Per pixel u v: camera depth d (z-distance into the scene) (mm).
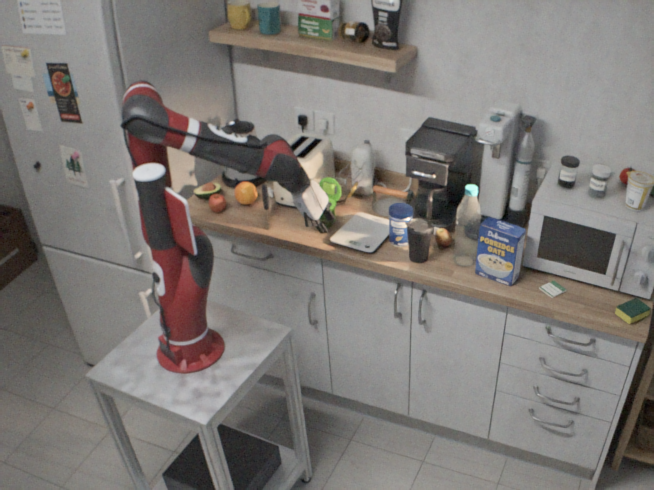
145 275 2399
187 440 2714
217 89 2409
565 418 2558
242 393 1954
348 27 2163
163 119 1523
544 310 2198
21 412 2676
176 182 2345
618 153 2355
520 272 2308
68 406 2741
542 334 2317
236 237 2367
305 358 2704
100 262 2418
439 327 2414
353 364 2655
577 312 2189
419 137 2254
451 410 2688
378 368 2634
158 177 1569
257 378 2014
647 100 2203
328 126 2549
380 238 2314
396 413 2885
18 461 2500
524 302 2197
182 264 1771
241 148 1675
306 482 2643
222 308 2156
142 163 1711
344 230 2323
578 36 2118
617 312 2197
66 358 2938
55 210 2289
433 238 2390
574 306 2210
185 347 1904
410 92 2389
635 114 2246
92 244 2359
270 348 2052
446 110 2404
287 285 2462
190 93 2261
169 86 2137
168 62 2090
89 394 2807
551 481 2832
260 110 2579
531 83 2263
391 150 2568
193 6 2109
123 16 1811
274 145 1831
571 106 2283
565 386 2450
